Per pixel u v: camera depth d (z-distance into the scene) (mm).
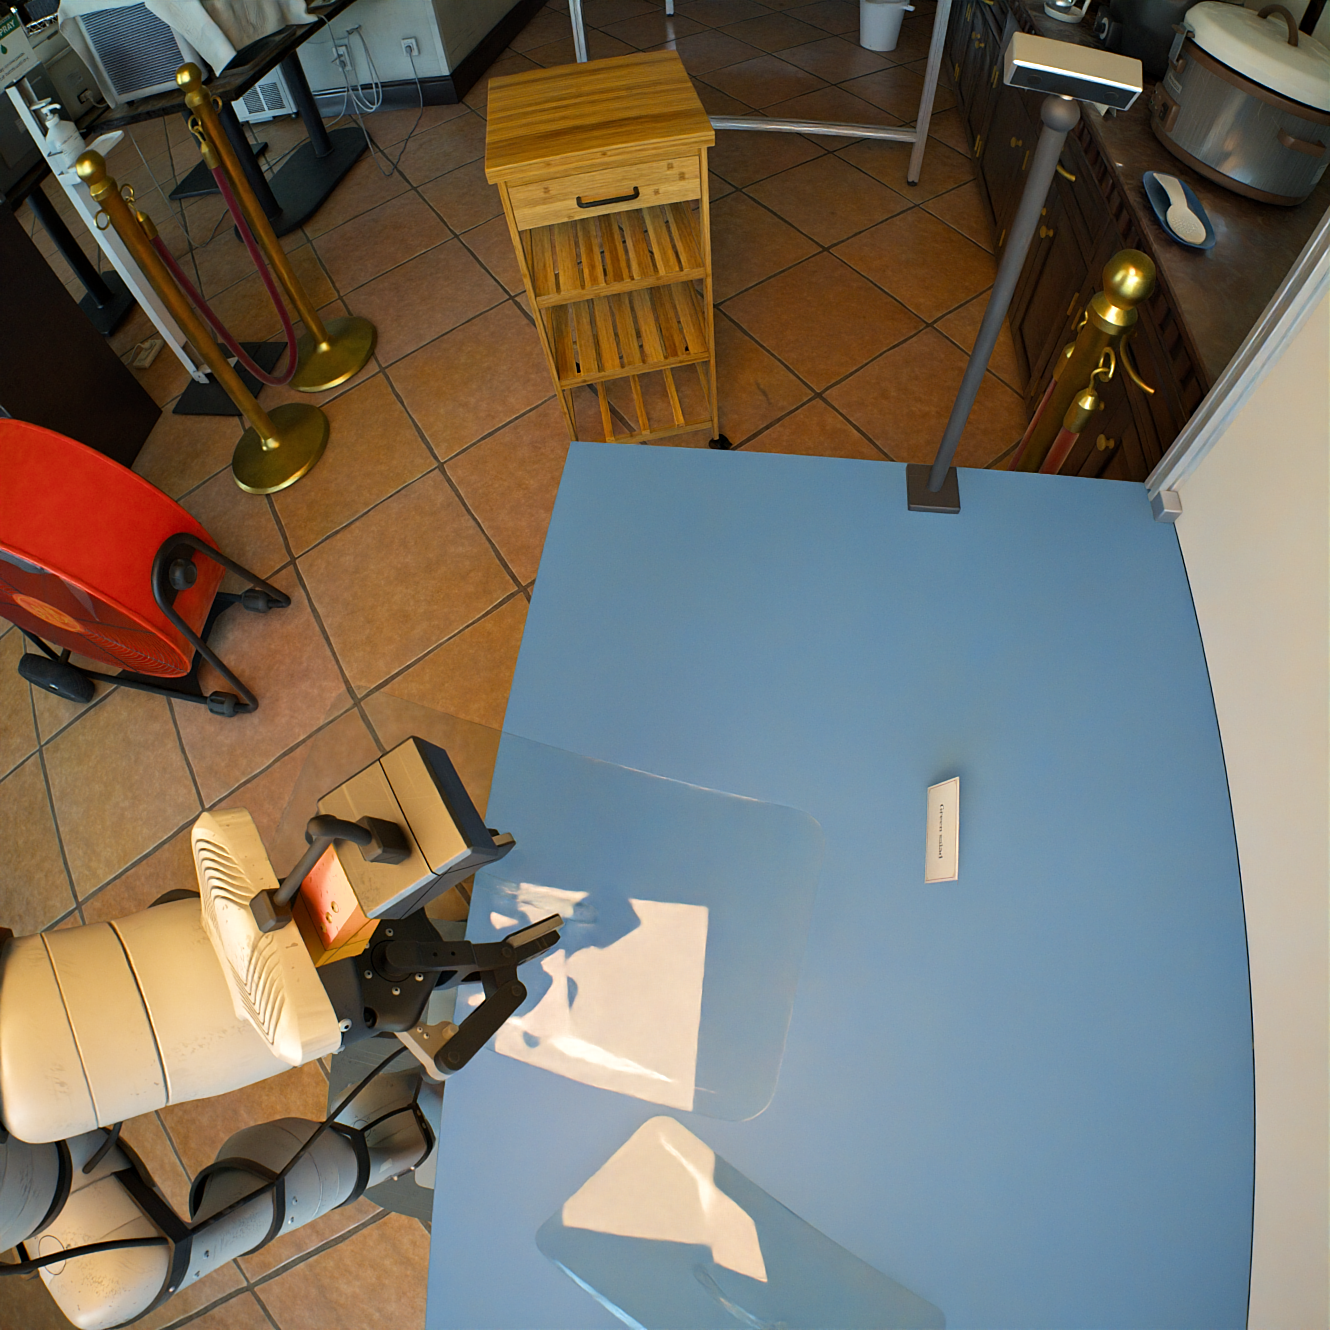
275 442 1694
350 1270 778
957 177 2513
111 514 949
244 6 1536
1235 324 942
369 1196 687
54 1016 125
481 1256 399
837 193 2410
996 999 541
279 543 1593
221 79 1607
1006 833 622
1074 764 658
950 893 593
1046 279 1644
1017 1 1719
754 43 3153
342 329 1950
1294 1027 455
